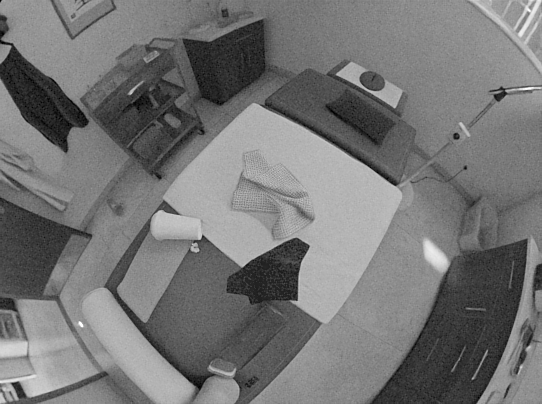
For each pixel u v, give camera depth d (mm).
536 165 477
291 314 511
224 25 996
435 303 1070
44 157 634
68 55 431
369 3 721
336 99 764
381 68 1131
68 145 792
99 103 671
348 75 873
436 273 1153
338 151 689
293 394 893
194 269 551
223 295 527
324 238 584
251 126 723
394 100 822
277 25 1299
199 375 430
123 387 787
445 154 1272
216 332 487
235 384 391
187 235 516
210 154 676
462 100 816
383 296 1123
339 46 1191
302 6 1010
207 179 648
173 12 812
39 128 485
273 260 529
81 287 1066
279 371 448
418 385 600
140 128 964
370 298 1123
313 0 916
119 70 780
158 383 317
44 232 715
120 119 916
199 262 558
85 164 1008
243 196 616
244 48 1282
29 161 516
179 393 323
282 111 779
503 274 528
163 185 1388
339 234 588
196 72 1385
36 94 366
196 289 530
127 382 817
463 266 943
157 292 506
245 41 1228
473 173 1130
